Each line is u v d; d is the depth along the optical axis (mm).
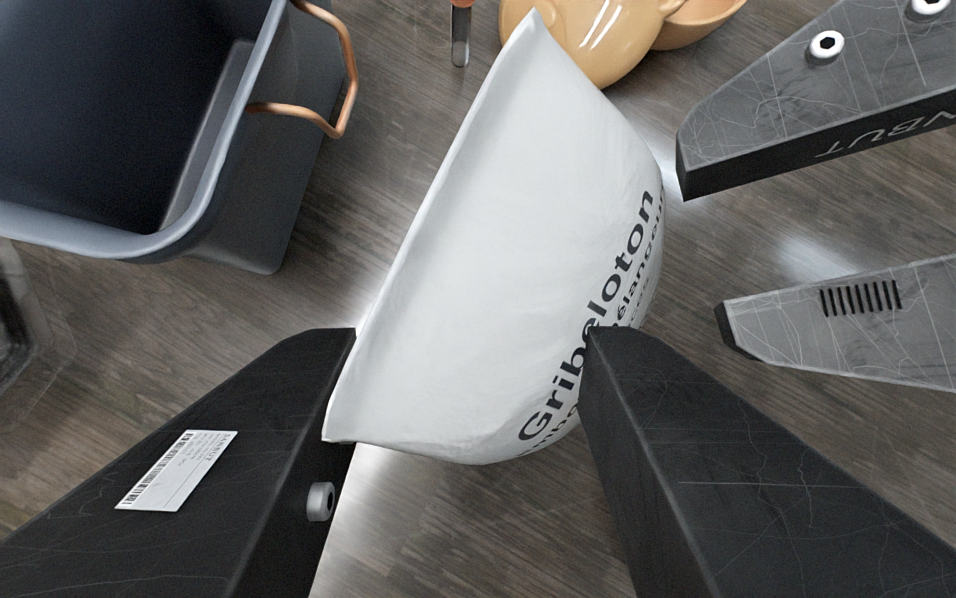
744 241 332
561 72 79
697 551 55
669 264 324
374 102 328
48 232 159
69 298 287
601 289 103
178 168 299
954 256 84
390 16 341
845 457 309
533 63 74
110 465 67
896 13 92
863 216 344
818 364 91
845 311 90
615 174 92
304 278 301
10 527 262
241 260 245
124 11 235
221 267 298
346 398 71
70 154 225
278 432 73
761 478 65
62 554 54
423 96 332
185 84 288
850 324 89
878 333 87
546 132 79
